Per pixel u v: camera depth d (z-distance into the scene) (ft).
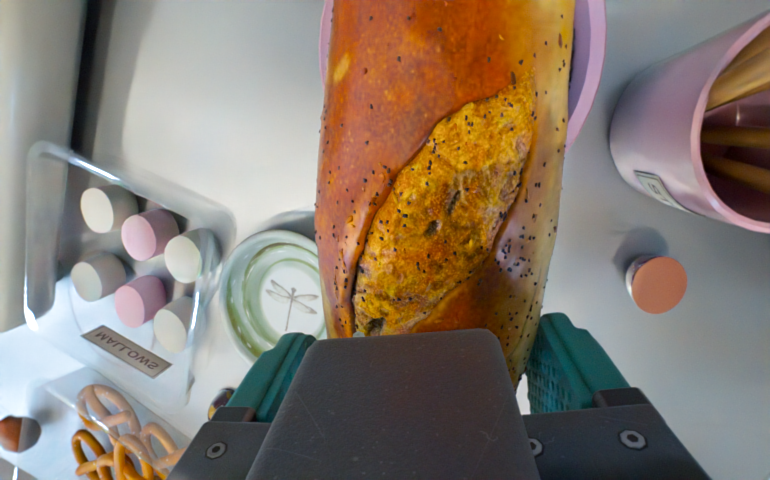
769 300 0.697
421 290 0.323
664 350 0.758
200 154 0.867
